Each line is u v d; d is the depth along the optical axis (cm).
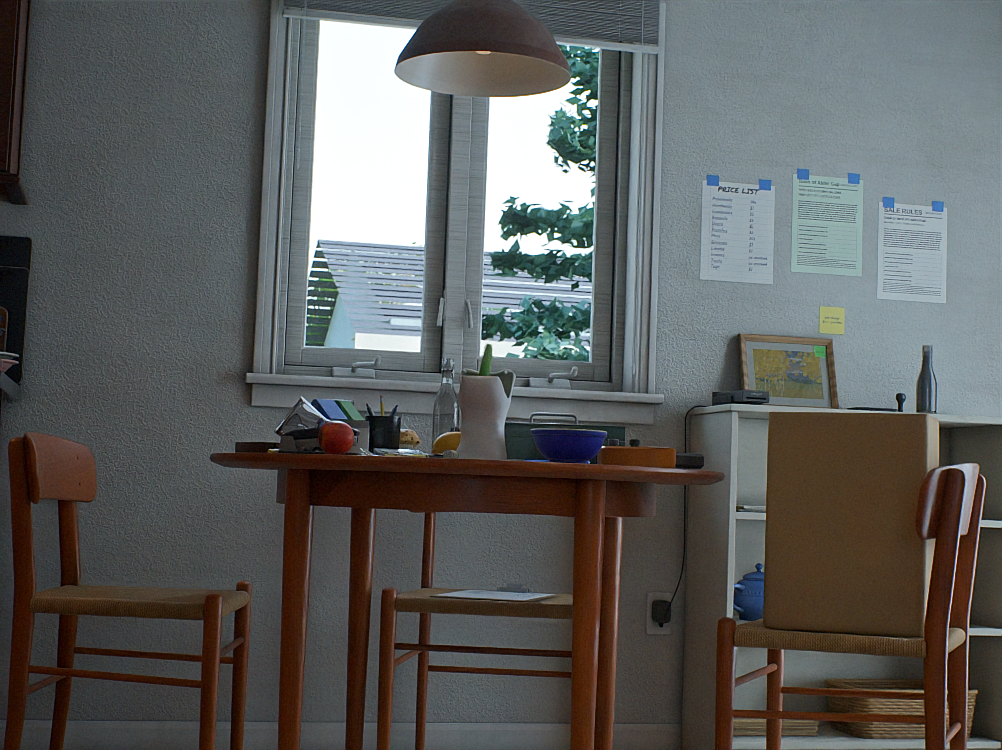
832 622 313.0
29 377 401.6
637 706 431.2
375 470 287.5
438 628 420.6
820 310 450.6
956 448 450.9
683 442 439.1
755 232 447.7
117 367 406.6
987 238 463.9
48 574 399.5
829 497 315.5
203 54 416.7
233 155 416.7
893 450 311.6
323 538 415.4
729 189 446.8
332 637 414.3
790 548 317.8
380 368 433.2
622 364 445.5
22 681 321.7
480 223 442.1
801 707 439.3
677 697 433.9
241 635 364.2
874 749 413.0
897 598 309.1
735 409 407.4
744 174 448.3
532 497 297.7
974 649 435.4
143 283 409.4
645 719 431.5
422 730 399.9
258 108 419.0
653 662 433.0
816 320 450.2
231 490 411.0
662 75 443.0
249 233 416.3
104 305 406.9
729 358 443.7
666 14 446.2
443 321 437.2
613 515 307.8
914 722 296.3
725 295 444.6
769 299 447.5
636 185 441.9
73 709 398.7
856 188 455.5
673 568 436.1
